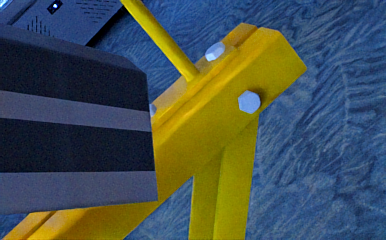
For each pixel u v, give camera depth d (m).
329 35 1.898
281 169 1.543
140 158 0.073
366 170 1.339
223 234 0.790
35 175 0.056
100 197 0.065
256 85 0.754
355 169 1.365
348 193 1.322
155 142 0.738
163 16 3.167
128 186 0.070
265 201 1.488
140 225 1.774
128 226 0.745
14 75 0.055
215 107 0.746
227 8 2.654
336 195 1.342
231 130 0.756
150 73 2.658
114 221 0.739
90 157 0.064
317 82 1.740
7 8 3.289
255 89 0.755
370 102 1.511
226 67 0.767
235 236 0.795
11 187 0.053
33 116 0.057
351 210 1.277
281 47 0.754
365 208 1.255
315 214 1.340
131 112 0.072
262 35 0.770
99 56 0.070
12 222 2.405
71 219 0.729
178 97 0.769
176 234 1.624
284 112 1.734
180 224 1.647
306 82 1.778
